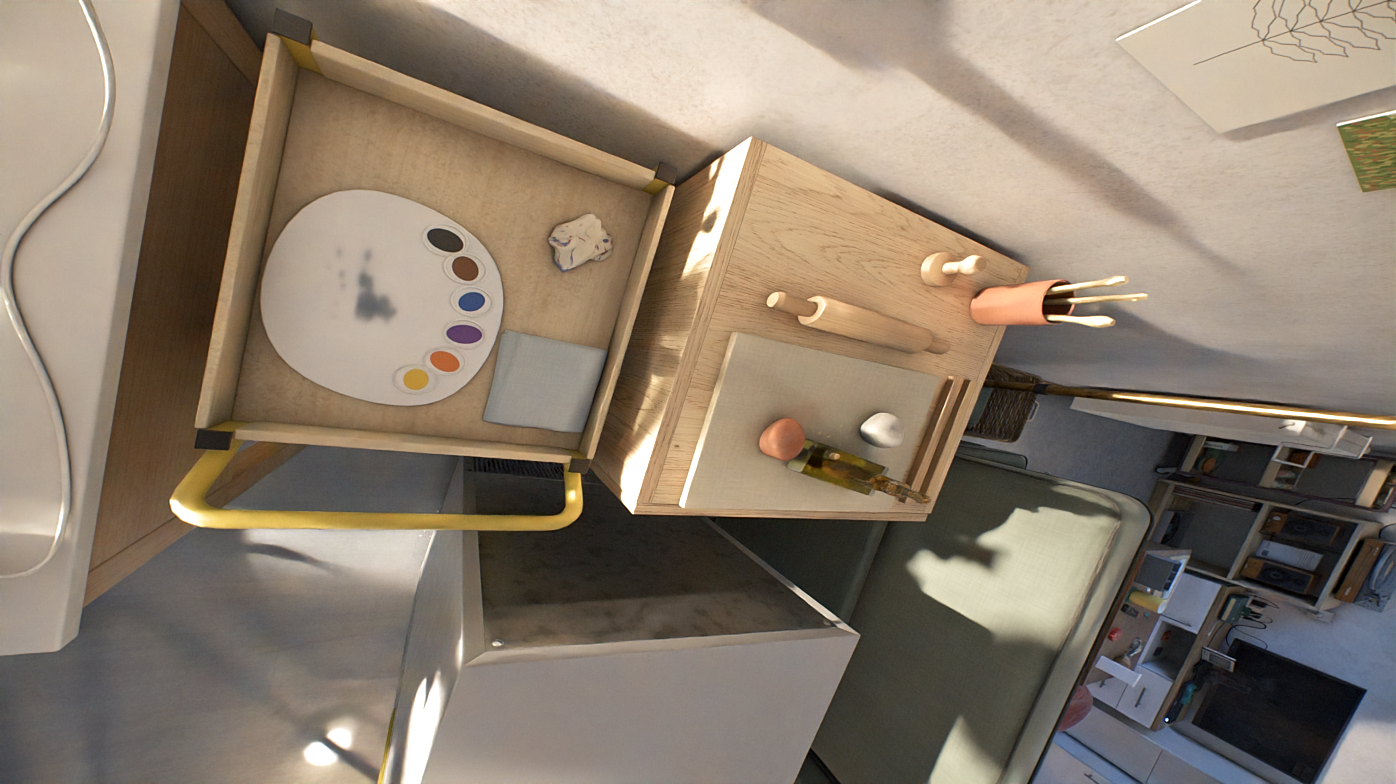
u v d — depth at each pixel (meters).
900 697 0.866
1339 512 2.508
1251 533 2.489
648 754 0.492
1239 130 0.332
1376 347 0.757
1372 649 2.336
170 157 0.351
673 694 0.485
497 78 0.436
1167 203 0.443
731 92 0.394
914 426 0.601
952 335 0.605
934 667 0.825
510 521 0.429
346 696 1.180
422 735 0.443
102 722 0.986
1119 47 0.281
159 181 0.346
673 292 0.510
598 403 0.510
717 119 0.438
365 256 0.407
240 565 1.017
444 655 0.468
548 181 0.458
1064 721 2.279
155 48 0.296
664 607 0.554
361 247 0.404
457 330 0.451
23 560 0.327
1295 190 0.388
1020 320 0.559
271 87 0.334
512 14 0.347
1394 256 0.465
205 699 1.054
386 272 0.416
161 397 0.415
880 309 0.543
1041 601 0.711
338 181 0.393
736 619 0.563
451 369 0.457
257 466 0.688
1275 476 2.406
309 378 0.412
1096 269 0.640
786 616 0.600
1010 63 0.309
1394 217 0.401
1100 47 0.284
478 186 0.435
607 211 0.487
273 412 0.413
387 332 0.428
